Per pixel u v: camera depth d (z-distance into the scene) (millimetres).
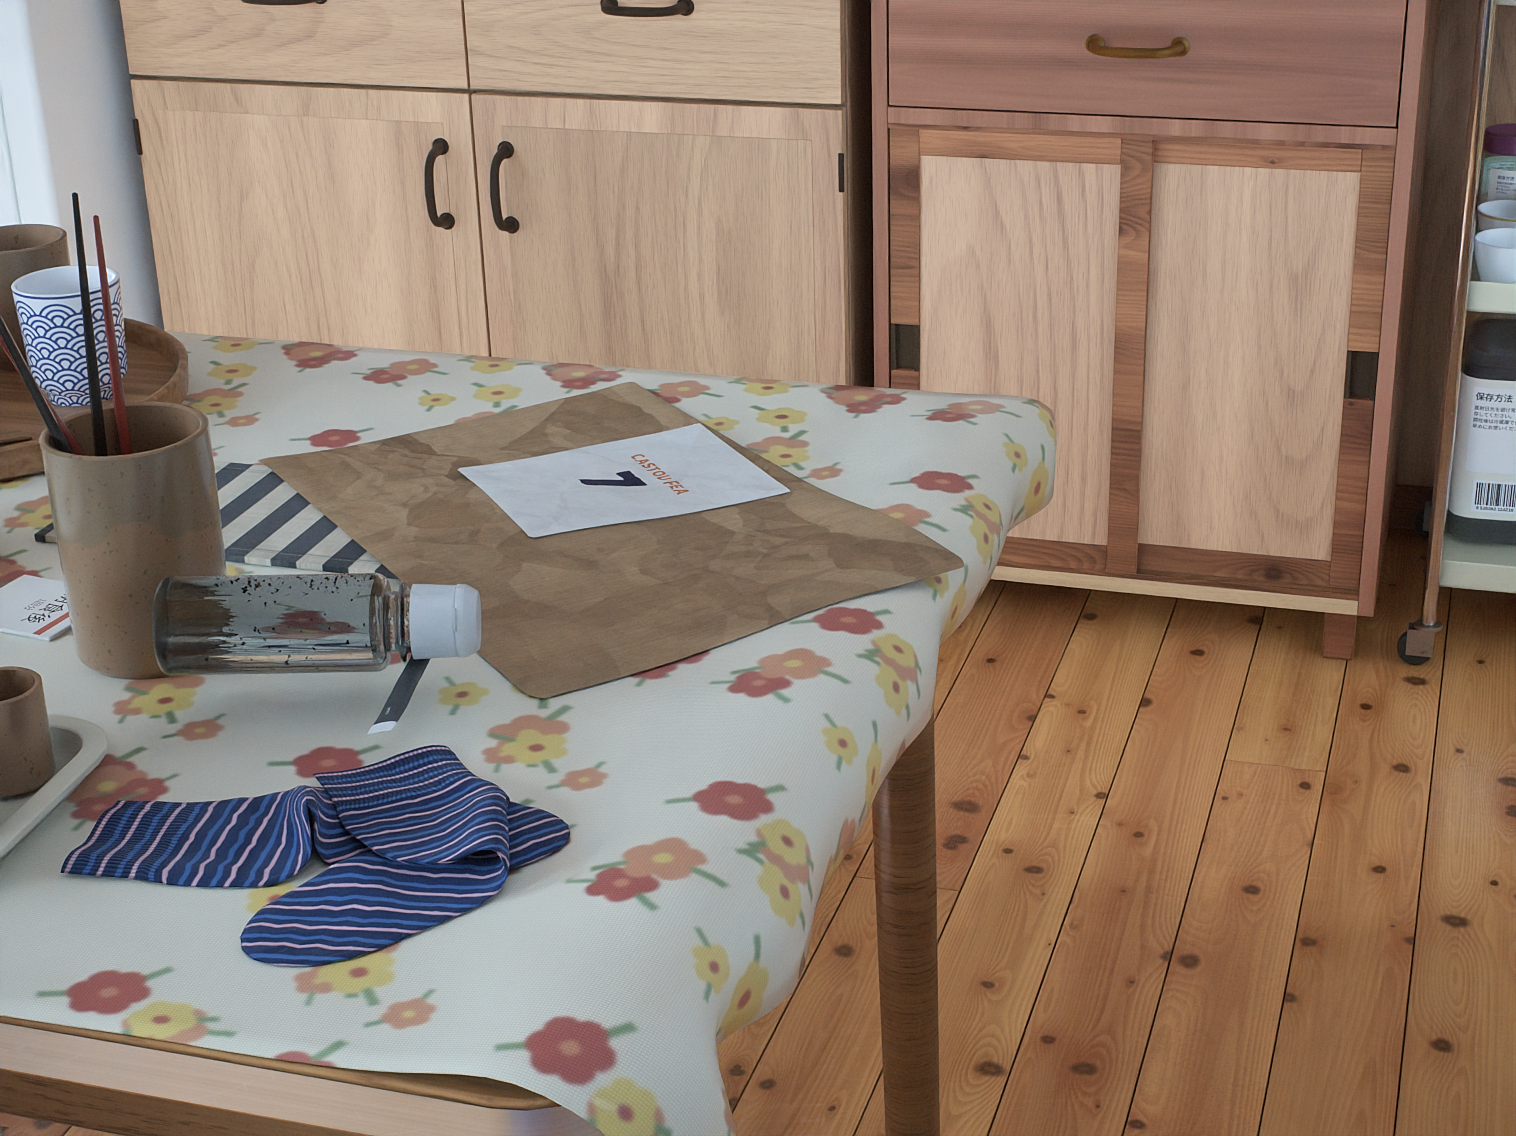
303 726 1130
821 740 1097
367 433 1497
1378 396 2573
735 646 1191
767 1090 2014
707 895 968
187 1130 999
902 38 2570
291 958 942
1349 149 2497
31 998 924
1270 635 2801
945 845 2378
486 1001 904
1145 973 2160
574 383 1572
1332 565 2688
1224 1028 2078
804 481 1397
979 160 2611
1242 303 2603
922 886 1604
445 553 1303
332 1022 903
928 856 1598
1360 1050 2043
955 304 2686
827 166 2640
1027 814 2430
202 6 2792
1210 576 2734
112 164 2899
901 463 1406
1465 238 2507
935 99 2587
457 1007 905
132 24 2830
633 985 906
